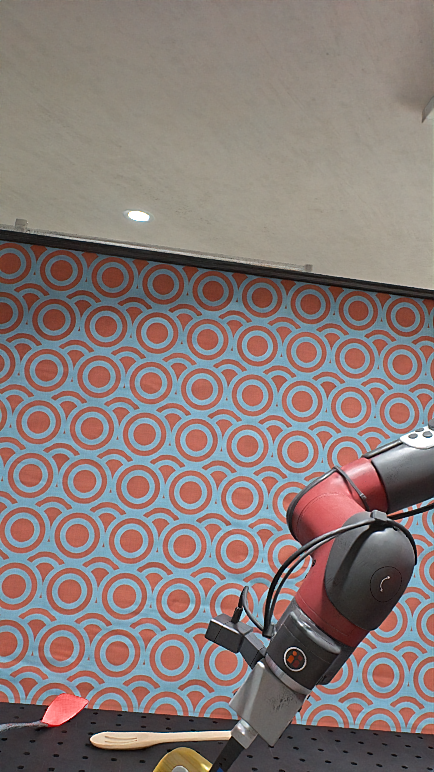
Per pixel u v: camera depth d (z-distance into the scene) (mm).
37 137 1780
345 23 1230
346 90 1431
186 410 1433
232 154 1758
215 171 1864
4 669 1314
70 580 1353
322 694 1375
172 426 1424
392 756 1240
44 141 1798
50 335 1424
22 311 1426
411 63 1321
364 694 1384
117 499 1388
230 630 688
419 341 1516
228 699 1353
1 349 1408
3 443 1380
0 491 1365
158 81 1471
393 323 1516
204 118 1600
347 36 1264
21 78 1516
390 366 1499
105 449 1401
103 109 1608
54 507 1372
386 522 650
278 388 1463
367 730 1367
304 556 628
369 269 2515
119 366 1431
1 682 1310
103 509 1382
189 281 1477
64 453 1390
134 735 1175
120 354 1435
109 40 1350
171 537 1389
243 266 1477
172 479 1407
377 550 632
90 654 1336
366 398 1482
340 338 1496
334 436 1460
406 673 1400
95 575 1360
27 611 1335
